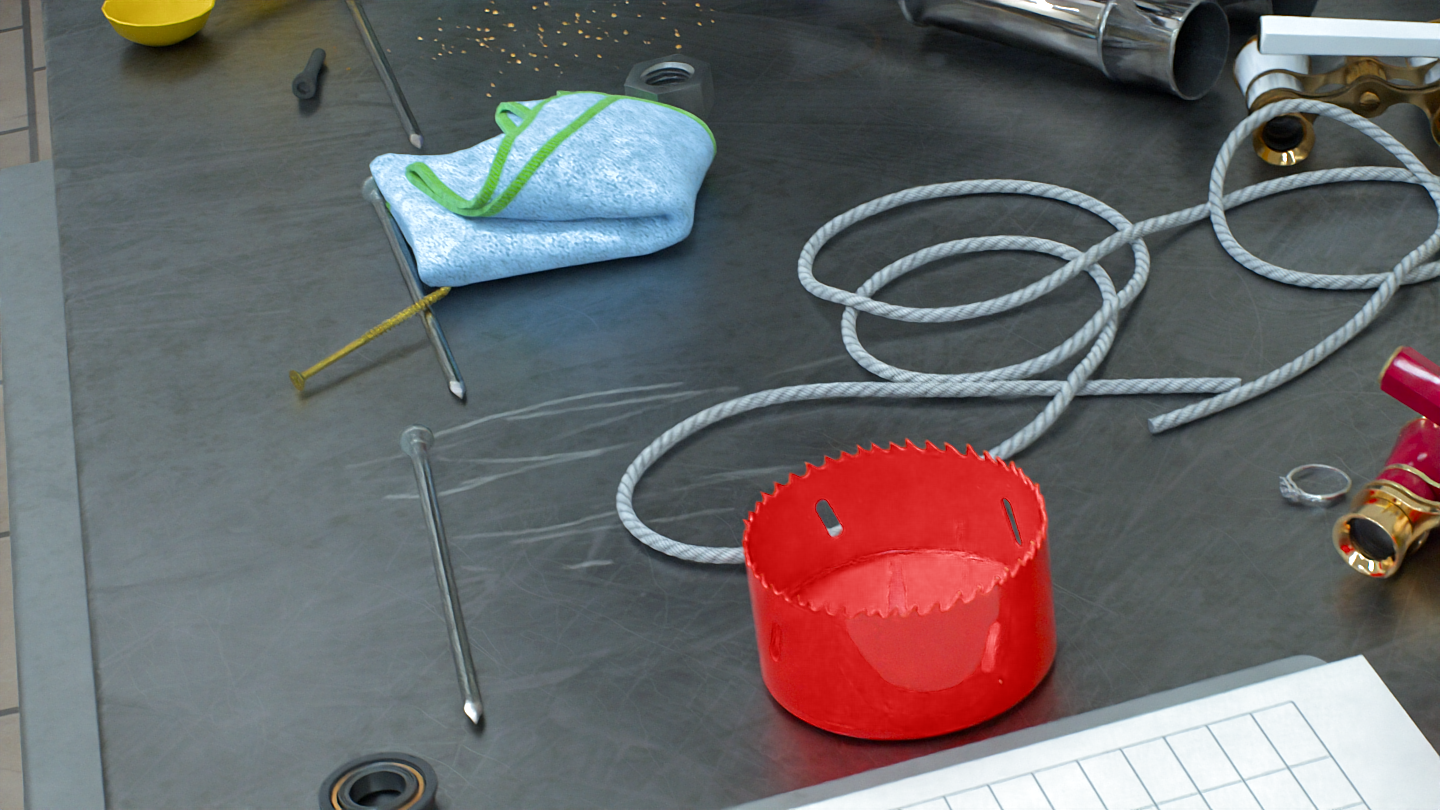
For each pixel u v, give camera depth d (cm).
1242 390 114.5
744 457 115.6
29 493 127.2
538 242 126.5
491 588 110.9
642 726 103.9
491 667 107.3
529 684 106.3
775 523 105.7
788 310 123.4
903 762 100.4
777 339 121.8
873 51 139.8
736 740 102.7
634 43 143.0
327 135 139.4
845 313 121.6
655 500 114.1
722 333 122.6
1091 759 99.2
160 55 147.8
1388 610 104.1
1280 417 113.7
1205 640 104.0
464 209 127.1
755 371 120.1
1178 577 106.9
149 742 106.1
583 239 126.7
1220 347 117.8
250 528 115.6
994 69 137.2
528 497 115.2
